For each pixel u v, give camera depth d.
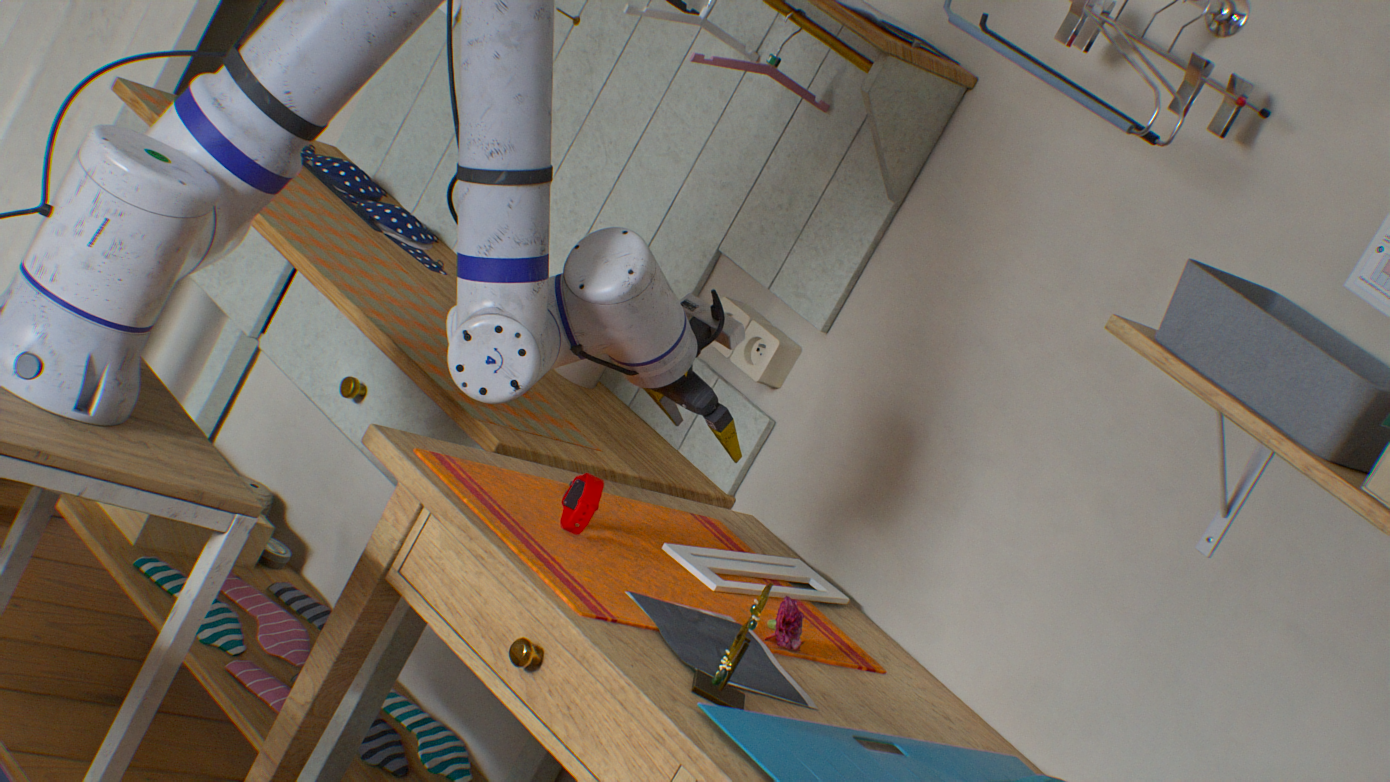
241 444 4.904
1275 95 3.685
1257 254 3.660
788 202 4.173
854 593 3.984
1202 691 3.595
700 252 4.268
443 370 3.992
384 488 4.648
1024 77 3.956
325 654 3.676
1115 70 3.858
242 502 3.309
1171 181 3.766
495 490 3.620
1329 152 3.618
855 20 3.914
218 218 3.383
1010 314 3.898
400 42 3.381
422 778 4.234
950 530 3.897
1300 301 3.606
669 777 3.268
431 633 4.516
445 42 4.729
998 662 3.806
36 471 3.148
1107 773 3.664
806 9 4.219
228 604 4.452
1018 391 3.866
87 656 4.537
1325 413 3.296
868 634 3.881
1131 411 3.742
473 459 3.704
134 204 3.209
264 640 4.377
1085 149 3.866
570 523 3.588
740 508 4.148
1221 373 3.395
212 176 3.371
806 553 4.053
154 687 3.370
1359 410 3.278
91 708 4.380
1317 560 3.523
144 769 4.288
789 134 4.196
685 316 3.453
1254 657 3.556
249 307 4.262
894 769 3.404
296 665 4.363
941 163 4.023
